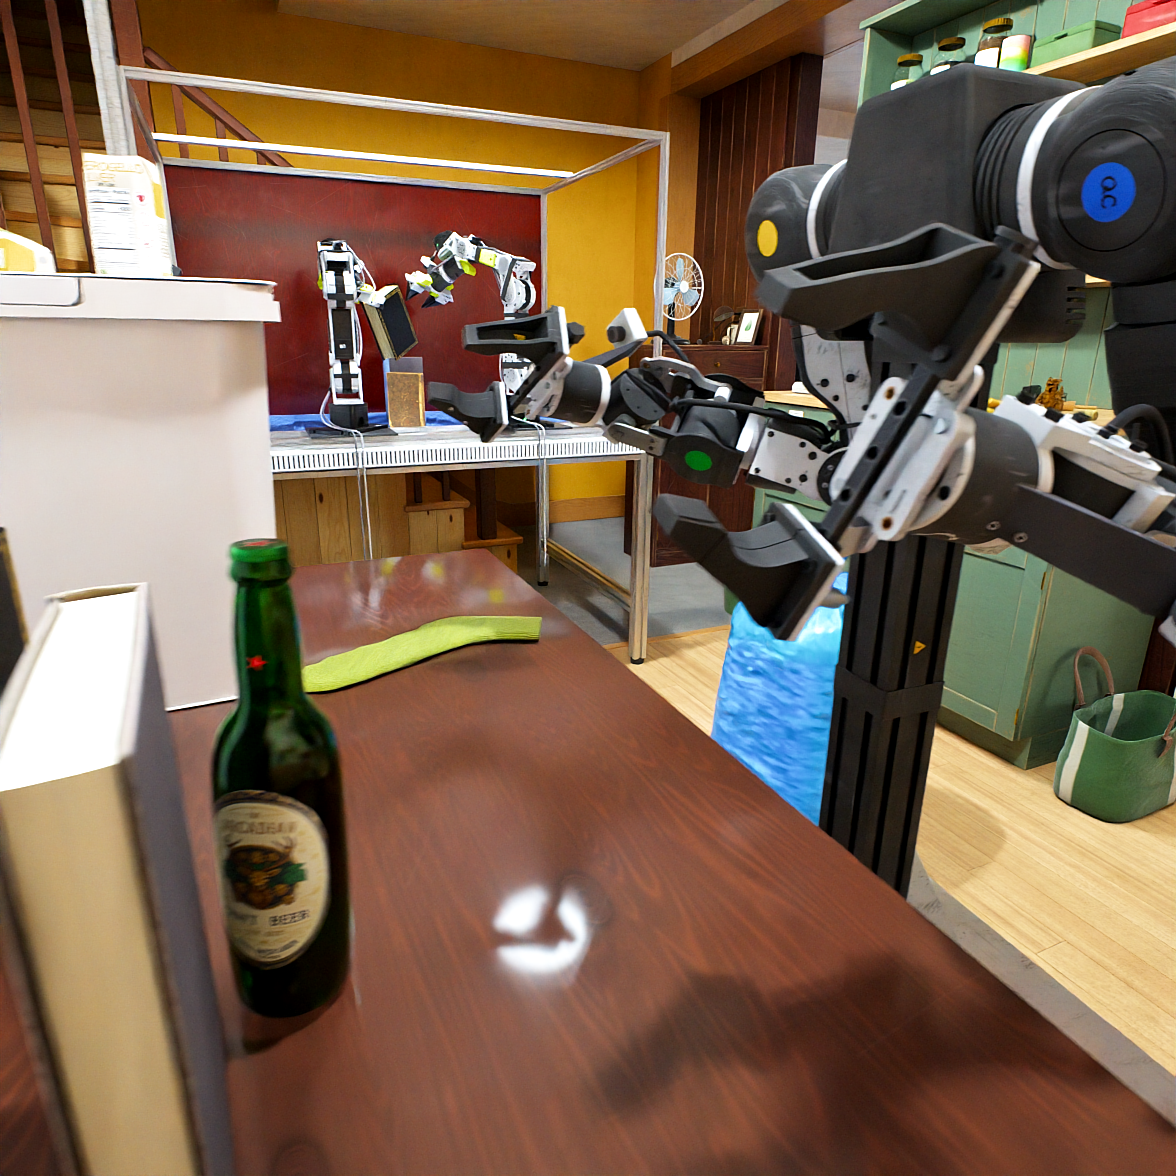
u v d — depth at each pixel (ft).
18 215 9.931
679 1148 1.017
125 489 1.949
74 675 0.736
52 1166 0.987
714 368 11.983
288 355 9.522
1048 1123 1.054
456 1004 1.232
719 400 2.441
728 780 1.864
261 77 11.514
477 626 2.757
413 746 2.003
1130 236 1.337
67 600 0.935
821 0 9.733
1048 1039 1.181
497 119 6.622
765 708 5.546
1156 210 1.283
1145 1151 1.019
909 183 1.695
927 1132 1.041
